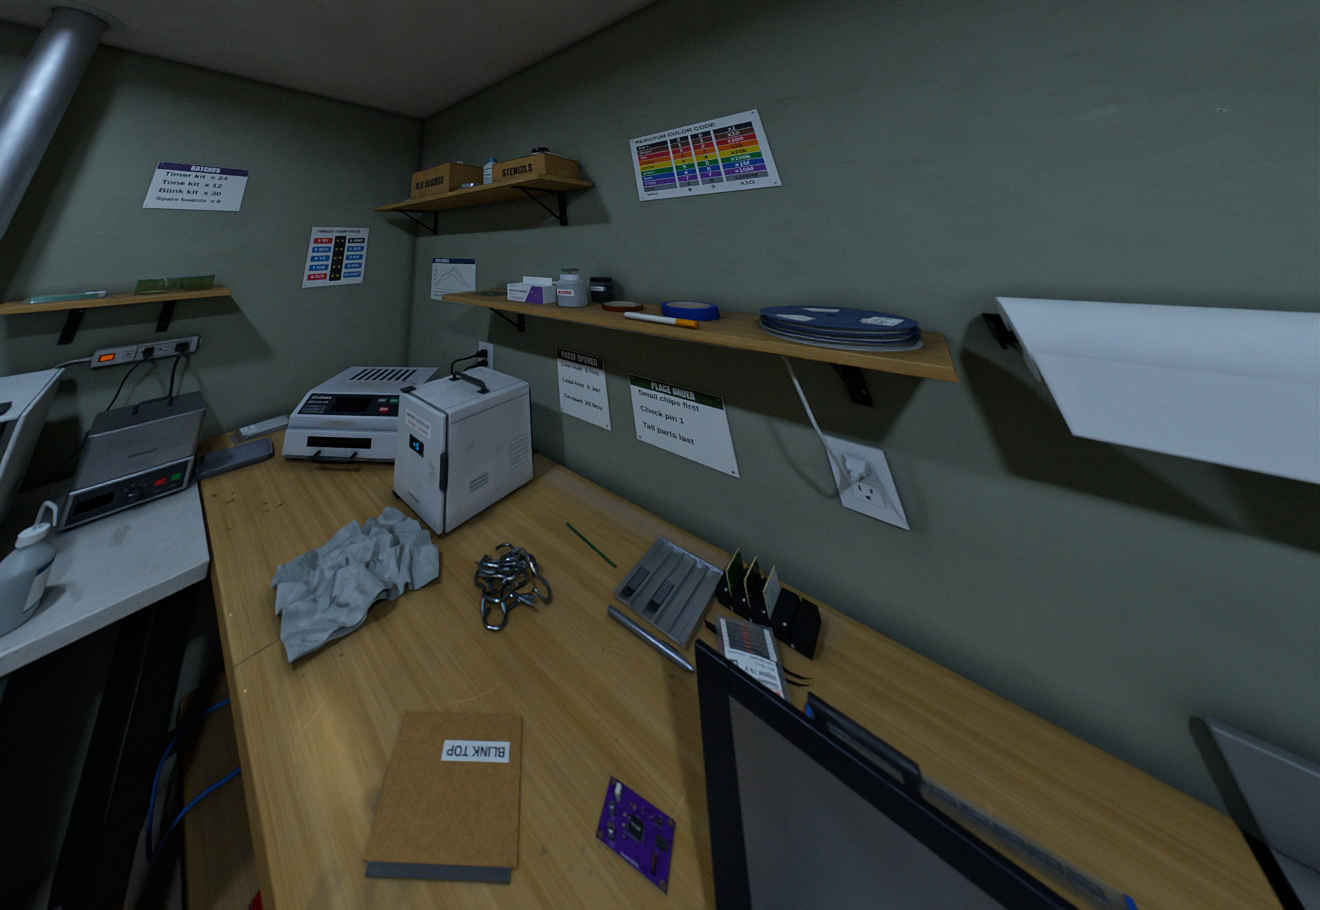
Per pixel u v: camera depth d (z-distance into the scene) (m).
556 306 0.816
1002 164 0.515
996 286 0.495
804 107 0.703
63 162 1.025
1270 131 0.392
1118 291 0.432
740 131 0.773
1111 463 0.411
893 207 0.583
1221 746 0.330
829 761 0.263
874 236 0.591
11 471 0.637
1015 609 0.431
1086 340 0.371
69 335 0.938
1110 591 0.395
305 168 1.450
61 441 0.886
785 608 0.503
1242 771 0.322
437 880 0.303
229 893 0.591
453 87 1.529
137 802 0.532
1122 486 0.403
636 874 0.304
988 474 0.465
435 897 0.295
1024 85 0.518
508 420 0.817
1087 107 0.477
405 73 1.397
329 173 1.506
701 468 0.685
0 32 1.019
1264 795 0.315
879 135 0.616
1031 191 0.492
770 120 0.740
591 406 0.867
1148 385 0.342
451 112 1.711
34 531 0.559
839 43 0.687
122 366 0.985
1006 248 0.496
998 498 0.456
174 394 1.033
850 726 0.264
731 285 0.720
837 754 0.262
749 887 0.263
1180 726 0.356
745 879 0.265
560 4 1.018
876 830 0.241
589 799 0.346
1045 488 0.435
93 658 0.829
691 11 0.927
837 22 0.697
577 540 0.648
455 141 1.621
